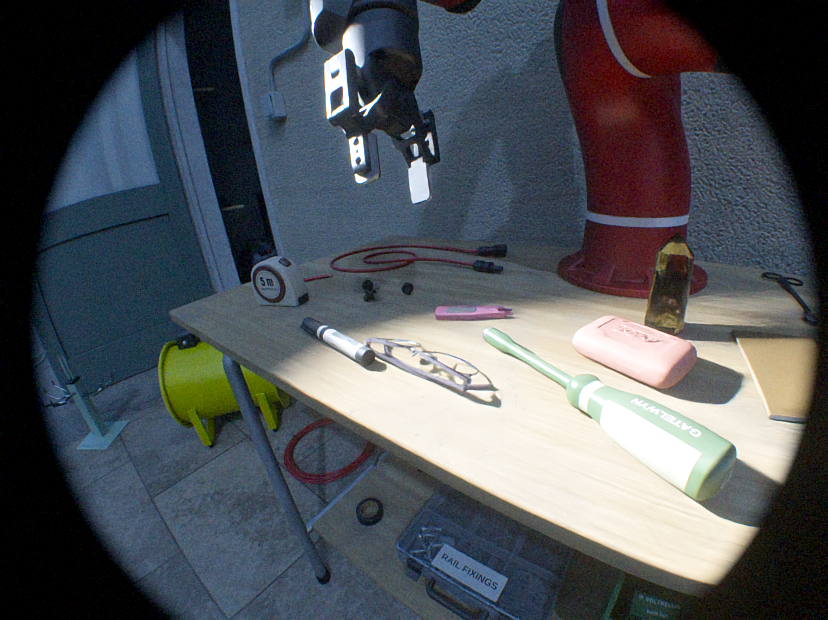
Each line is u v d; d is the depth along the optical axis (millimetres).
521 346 337
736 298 386
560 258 595
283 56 960
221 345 409
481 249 644
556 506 179
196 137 1867
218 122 2768
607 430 212
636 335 280
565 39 342
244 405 569
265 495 1072
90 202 1518
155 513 1003
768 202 457
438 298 475
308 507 1024
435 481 813
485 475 204
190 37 2381
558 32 350
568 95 411
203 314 508
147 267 1810
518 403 261
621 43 286
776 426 199
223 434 1360
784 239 459
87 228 1537
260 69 1060
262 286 493
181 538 923
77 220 1490
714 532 147
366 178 278
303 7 832
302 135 1055
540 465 206
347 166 988
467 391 280
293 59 953
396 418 258
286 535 937
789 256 461
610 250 443
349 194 1027
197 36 2423
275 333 419
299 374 328
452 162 782
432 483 808
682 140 375
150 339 1888
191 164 1881
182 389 1166
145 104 1580
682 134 374
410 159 352
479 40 635
